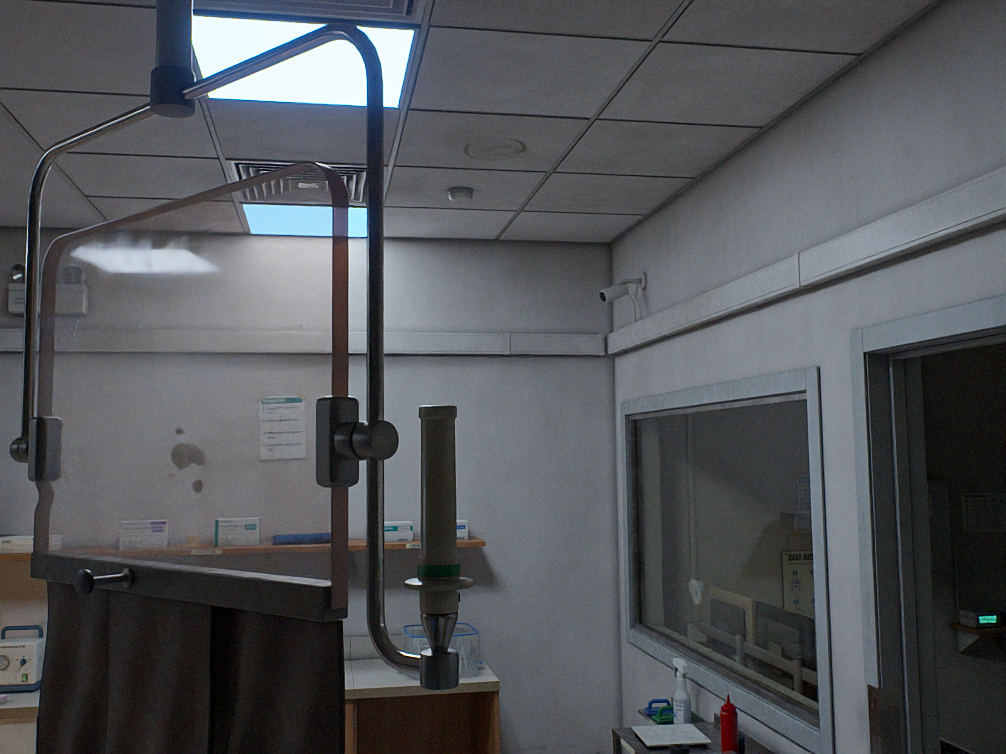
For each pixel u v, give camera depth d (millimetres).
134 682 1128
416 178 3775
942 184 2330
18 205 4094
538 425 4845
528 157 3524
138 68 2676
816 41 2554
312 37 998
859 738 2679
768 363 3233
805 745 2952
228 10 2345
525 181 3836
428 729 4596
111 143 3310
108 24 2402
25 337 1364
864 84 2667
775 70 2746
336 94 2876
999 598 5218
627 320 4725
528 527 4792
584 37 2514
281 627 995
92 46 2529
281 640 994
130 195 3974
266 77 2740
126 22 2392
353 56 2603
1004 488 5281
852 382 2699
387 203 4142
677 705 3747
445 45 2553
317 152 3441
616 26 2453
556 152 3469
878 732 2564
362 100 2927
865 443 2633
